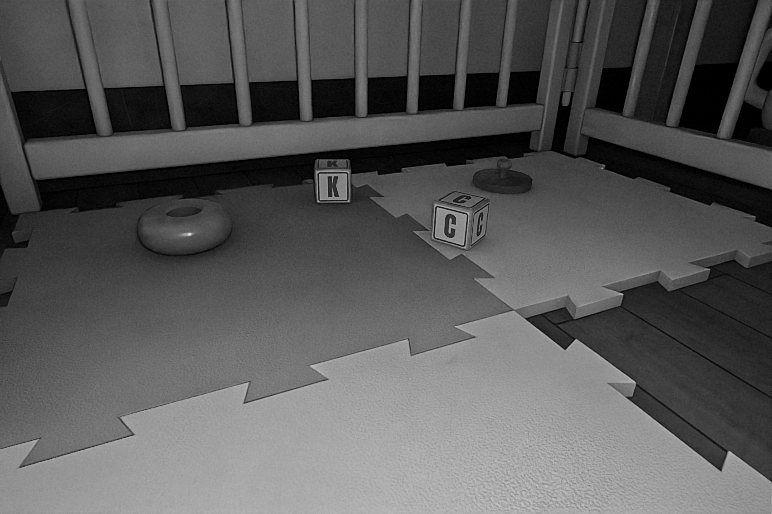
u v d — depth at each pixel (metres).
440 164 0.608
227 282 0.343
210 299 0.323
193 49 0.528
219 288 0.336
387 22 0.604
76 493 0.195
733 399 0.265
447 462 0.212
